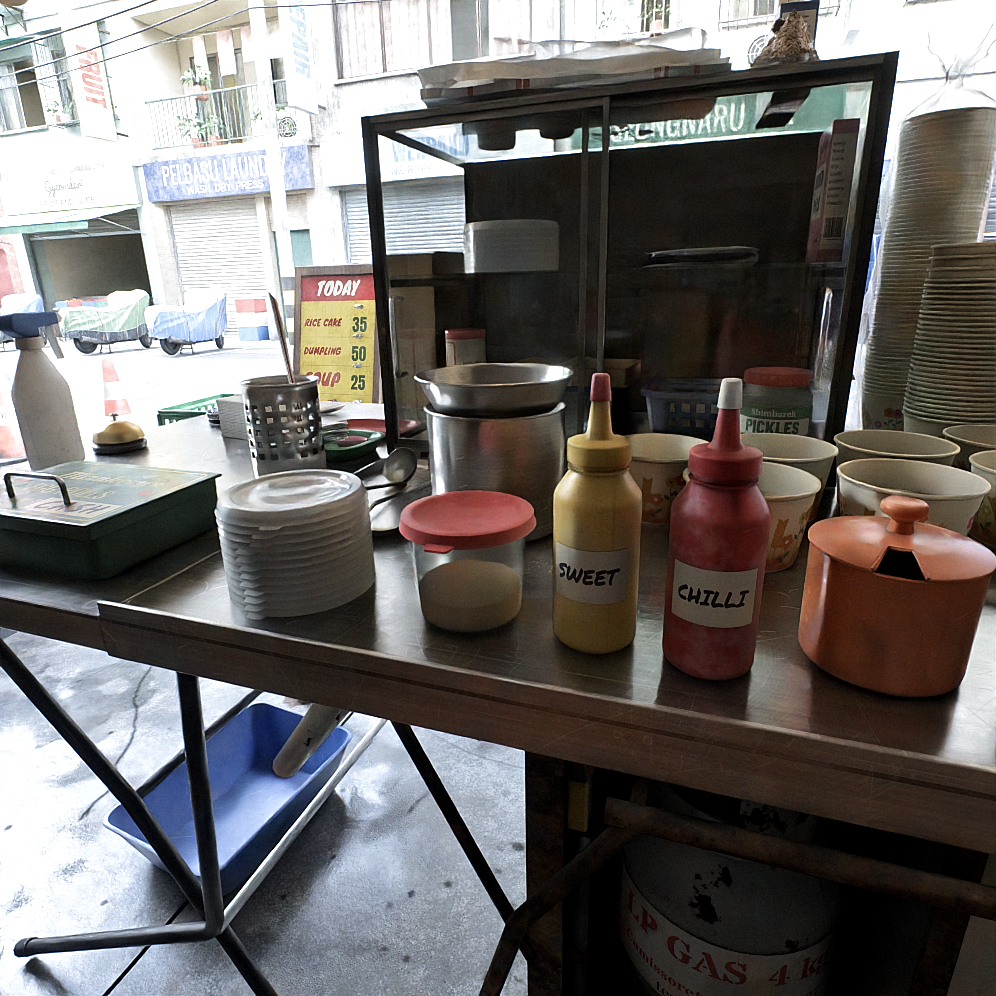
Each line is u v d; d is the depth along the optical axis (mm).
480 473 622
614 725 390
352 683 454
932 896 332
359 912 1099
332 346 2917
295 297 2952
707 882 617
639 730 385
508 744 423
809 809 363
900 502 403
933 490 625
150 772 1431
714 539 387
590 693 392
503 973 466
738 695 409
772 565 574
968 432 777
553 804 557
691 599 406
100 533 577
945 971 474
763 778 367
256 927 1076
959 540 407
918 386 827
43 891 1149
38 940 1002
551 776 548
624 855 698
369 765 1438
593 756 403
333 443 1082
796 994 621
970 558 385
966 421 790
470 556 628
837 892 629
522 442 615
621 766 398
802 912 603
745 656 415
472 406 605
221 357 10282
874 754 340
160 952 1038
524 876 1158
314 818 1297
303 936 1060
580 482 424
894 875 339
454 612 480
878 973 581
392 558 628
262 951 1037
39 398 924
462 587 507
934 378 803
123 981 995
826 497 769
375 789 1369
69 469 745
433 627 500
